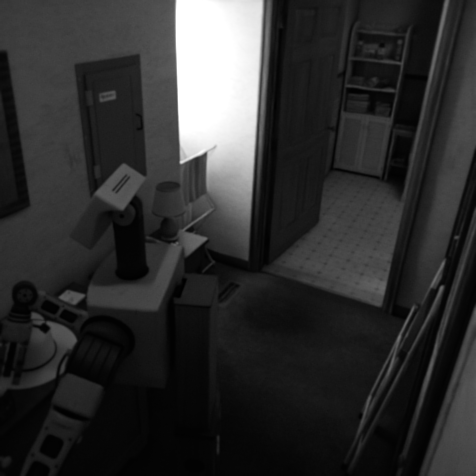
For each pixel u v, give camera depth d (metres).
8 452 1.442
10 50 1.569
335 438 2.366
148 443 2.299
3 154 1.619
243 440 2.335
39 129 1.752
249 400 2.561
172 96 2.462
